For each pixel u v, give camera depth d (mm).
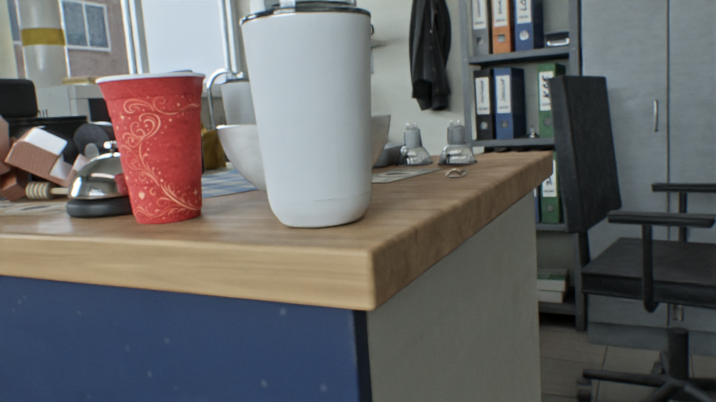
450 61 3075
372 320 360
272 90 362
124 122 430
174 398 414
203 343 393
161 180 437
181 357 404
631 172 2302
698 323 2275
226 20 3237
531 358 797
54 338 464
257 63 365
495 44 2638
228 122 962
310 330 352
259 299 352
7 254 455
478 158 804
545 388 2131
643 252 1566
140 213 447
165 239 383
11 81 1029
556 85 1709
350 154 371
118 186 499
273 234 373
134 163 436
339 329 343
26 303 474
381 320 372
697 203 2217
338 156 367
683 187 1978
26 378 489
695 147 2192
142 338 419
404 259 353
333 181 368
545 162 783
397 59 3204
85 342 448
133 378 430
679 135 2210
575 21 2449
